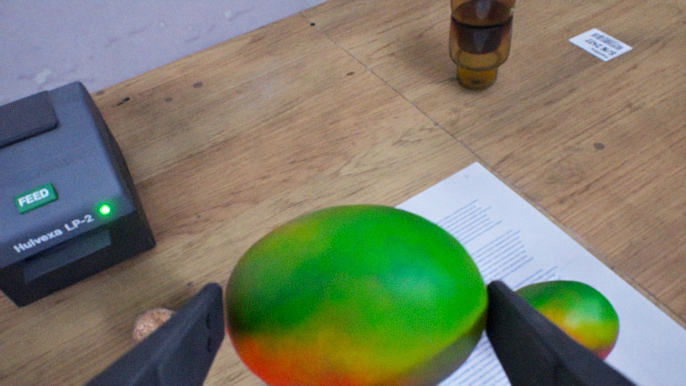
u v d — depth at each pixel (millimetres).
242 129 653
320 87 696
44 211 450
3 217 443
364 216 144
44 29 674
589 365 100
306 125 645
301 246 144
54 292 499
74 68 722
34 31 669
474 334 139
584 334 352
